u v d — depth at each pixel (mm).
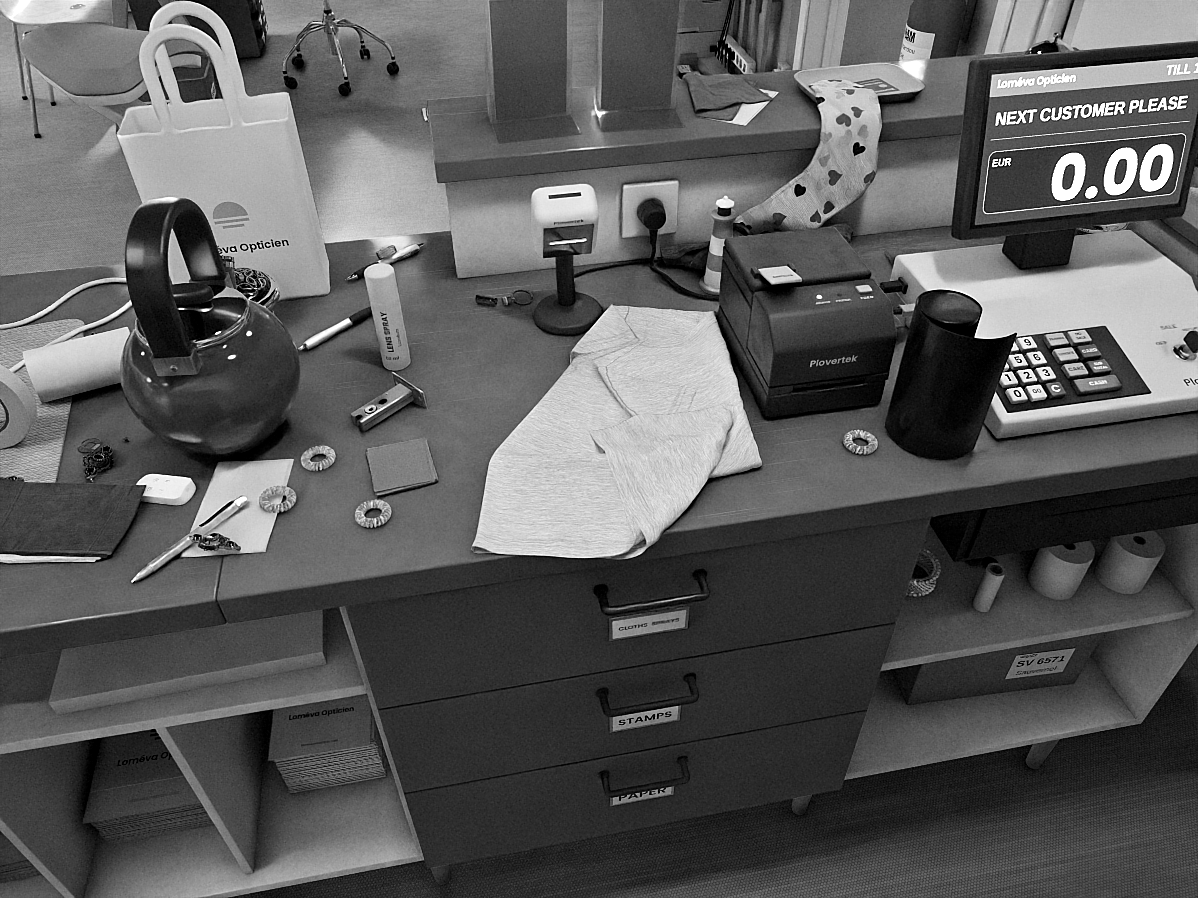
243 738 1346
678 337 1180
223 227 1177
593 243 1137
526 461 984
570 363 1134
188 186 1133
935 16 2371
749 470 994
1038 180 1061
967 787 1665
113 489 968
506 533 925
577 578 957
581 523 934
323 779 1390
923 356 937
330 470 1003
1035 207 1075
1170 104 1050
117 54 2326
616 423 1053
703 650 1087
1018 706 1498
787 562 1006
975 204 1060
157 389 917
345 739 1339
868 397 1059
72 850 1273
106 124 4059
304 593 886
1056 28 2314
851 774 1415
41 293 1288
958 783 1672
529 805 1253
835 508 952
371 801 1389
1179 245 1326
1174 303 1123
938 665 1434
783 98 1311
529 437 1036
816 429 1044
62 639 865
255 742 1405
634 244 1319
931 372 938
